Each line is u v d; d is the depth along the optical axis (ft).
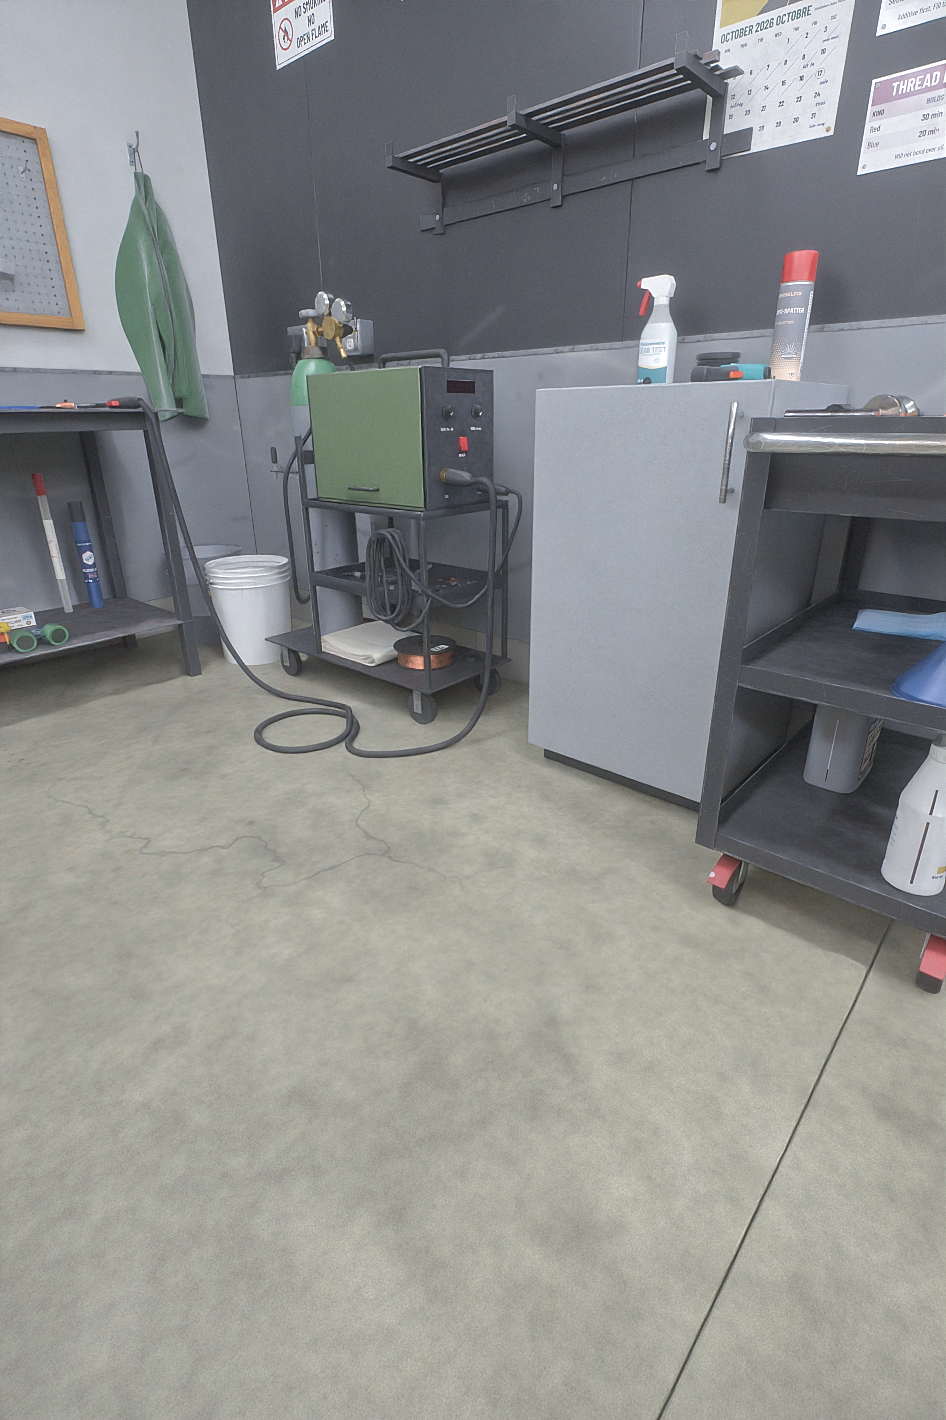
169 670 8.293
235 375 9.581
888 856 3.685
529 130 5.377
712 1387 2.117
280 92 7.546
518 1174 2.725
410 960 3.811
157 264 8.217
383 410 5.954
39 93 7.290
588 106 5.479
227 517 10.050
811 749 4.628
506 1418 2.056
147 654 8.872
